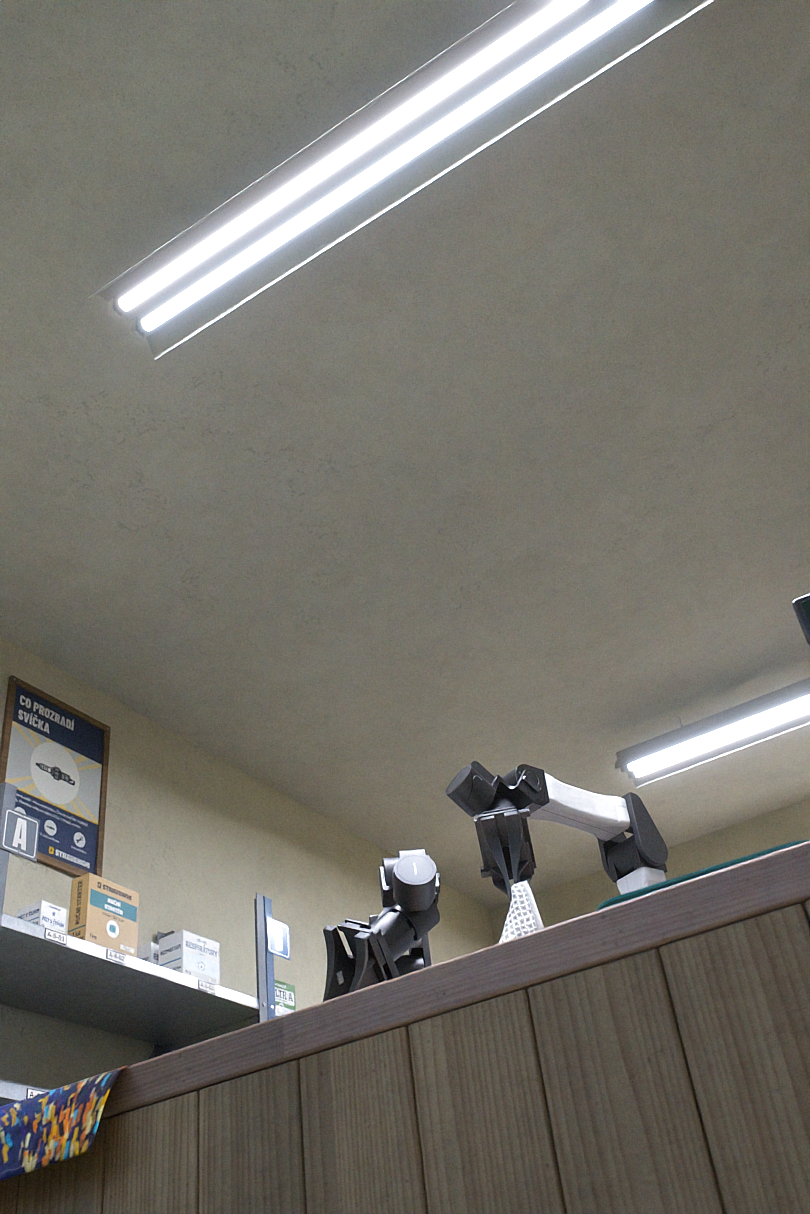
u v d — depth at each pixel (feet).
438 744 14.152
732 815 16.849
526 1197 2.706
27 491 9.806
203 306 7.918
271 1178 3.111
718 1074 2.598
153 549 10.598
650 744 14.140
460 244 8.279
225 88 7.151
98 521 10.209
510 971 3.008
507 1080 2.871
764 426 10.189
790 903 2.697
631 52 6.672
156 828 12.247
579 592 11.904
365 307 8.637
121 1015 10.060
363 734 13.750
